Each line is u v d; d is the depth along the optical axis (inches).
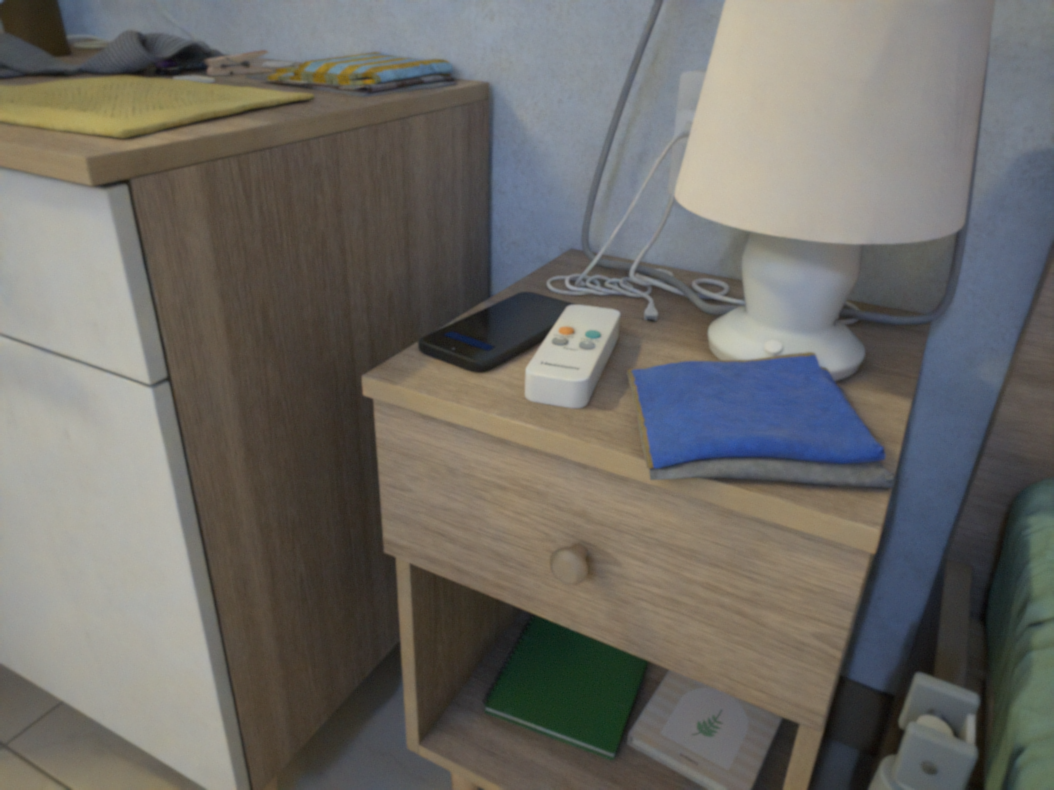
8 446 28.77
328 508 31.91
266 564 29.38
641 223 34.37
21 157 20.83
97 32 45.52
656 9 28.95
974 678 29.37
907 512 33.89
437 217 33.69
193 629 27.72
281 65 36.89
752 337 25.18
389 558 37.10
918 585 35.01
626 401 23.31
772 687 22.04
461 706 34.86
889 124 19.69
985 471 29.51
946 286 29.65
